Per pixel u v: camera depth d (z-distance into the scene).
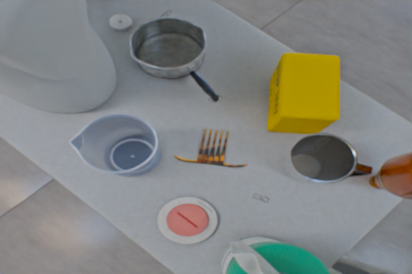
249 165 0.655
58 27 0.317
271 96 0.658
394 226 1.497
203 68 0.713
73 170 0.647
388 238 1.482
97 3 0.755
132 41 0.664
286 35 1.764
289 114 0.560
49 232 1.467
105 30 0.735
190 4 0.758
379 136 0.676
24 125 0.671
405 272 1.443
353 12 1.811
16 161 1.554
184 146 0.664
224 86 0.702
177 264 0.602
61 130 0.669
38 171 1.542
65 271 1.424
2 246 1.448
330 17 1.800
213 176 0.648
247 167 0.654
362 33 1.775
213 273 0.599
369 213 0.633
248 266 0.401
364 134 0.677
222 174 0.649
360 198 0.640
